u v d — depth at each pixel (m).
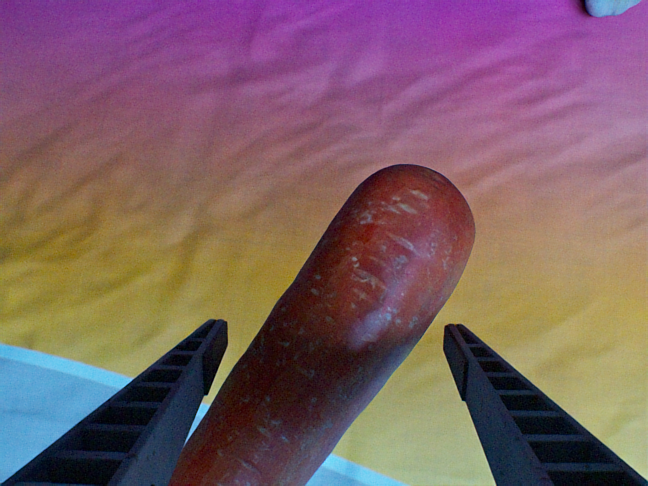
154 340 0.447
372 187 0.148
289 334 0.138
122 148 0.475
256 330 0.442
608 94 0.451
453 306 0.433
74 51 0.494
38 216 0.471
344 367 0.133
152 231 0.461
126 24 0.494
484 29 0.468
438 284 0.142
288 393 0.133
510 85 0.458
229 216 0.458
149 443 0.094
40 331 0.455
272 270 0.448
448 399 0.422
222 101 0.475
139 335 0.448
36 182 0.476
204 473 0.132
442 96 0.461
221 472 0.131
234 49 0.482
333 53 0.474
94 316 0.454
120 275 0.457
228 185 0.463
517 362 0.423
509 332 0.427
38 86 0.491
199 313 0.447
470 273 0.436
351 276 0.137
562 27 0.463
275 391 0.133
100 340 0.450
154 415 0.101
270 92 0.473
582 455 0.095
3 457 0.441
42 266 0.464
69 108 0.485
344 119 0.464
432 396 0.424
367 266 0.137
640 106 0.447
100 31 0.495
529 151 0.448
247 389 0.136
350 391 0.135
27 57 0.497
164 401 0.107
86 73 0.489
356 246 0.139
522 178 0.445
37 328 0.456
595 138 0.446
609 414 0.412
